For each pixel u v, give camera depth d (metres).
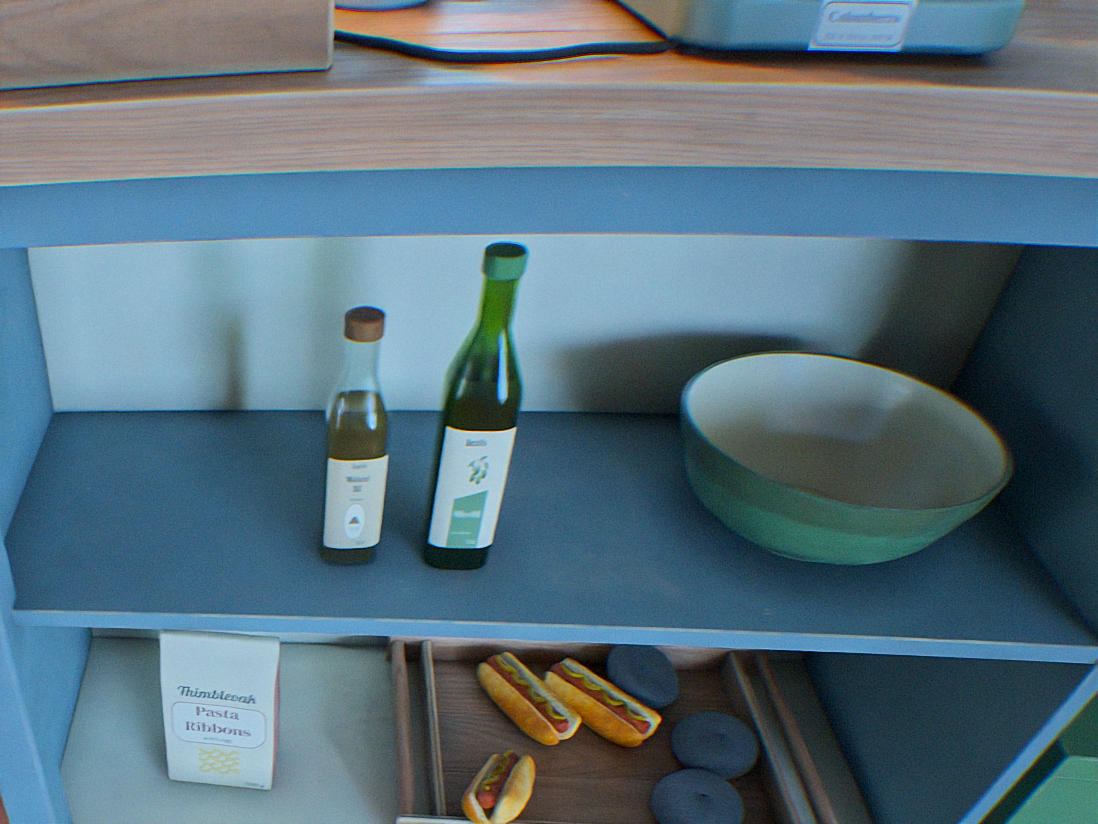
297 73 0.541
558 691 1.215
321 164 0.542
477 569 0.877
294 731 1.258
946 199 0.524
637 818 1.109
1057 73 0.473
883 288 0.894
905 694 1.025
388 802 1.168
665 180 0.545
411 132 0.522
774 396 0.910
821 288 0.904
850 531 0.743
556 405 1.044
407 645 1.299
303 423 1.072
